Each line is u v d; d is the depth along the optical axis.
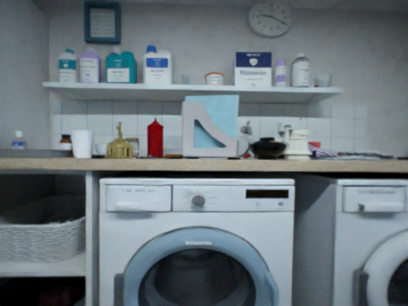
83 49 1.151
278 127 1.189
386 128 1.221
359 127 1.207
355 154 0.775
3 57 0.867
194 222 0.588
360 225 0.605
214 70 1.178
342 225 0.603
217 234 0.561
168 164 0.564
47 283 0.979
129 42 1.158
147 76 0.974
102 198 0.582
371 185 0.605
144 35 1.160
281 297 0.603
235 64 1.006
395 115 1.220
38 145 1.073
